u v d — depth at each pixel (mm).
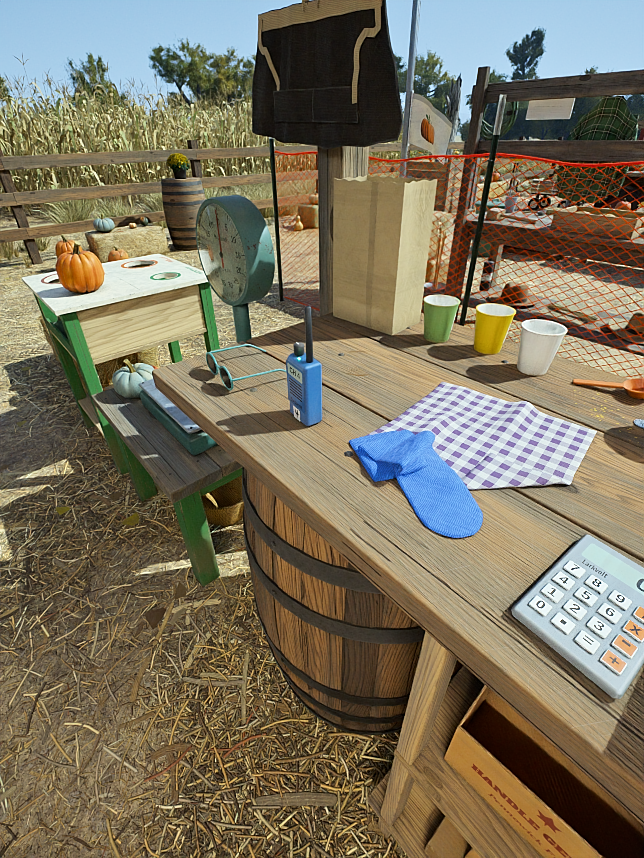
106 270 1909
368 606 686
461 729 577
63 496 1819
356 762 1026
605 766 294
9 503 1787
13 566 1519
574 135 2139
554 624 361
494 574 418
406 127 3835
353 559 466
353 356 841
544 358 737
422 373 776
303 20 804
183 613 1361
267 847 901
